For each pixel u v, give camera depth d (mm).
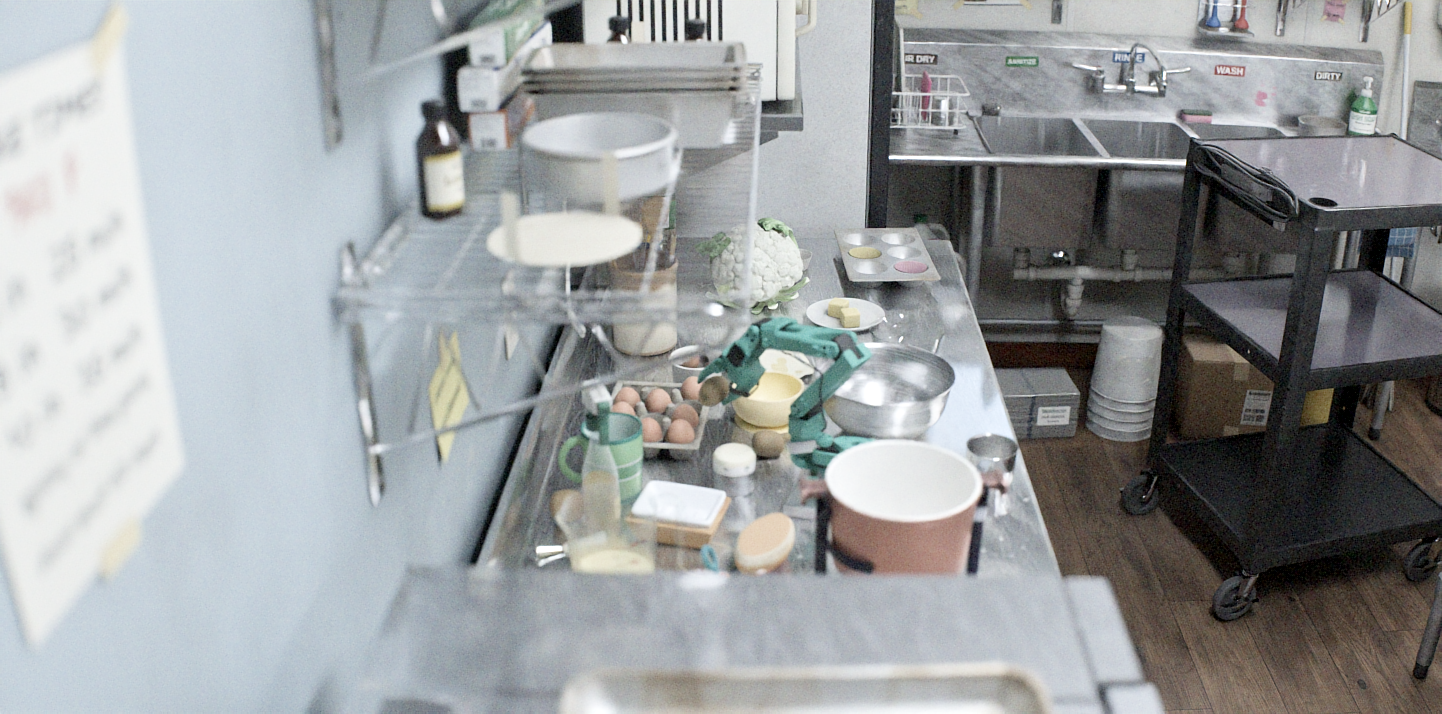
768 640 961
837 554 1476
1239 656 2924
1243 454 3419
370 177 1216
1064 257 4214
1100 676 918
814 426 1865
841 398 1963
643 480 1938
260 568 947
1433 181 2850
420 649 947
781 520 1740
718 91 1462
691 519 1746
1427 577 3176
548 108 1464
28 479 618
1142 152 3957
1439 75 3900
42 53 624
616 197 1261
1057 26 3915
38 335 629
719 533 1805
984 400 2170
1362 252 3363
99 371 697
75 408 669
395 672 922
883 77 2821
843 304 2461
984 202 3615
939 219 4191
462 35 1057
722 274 2465
